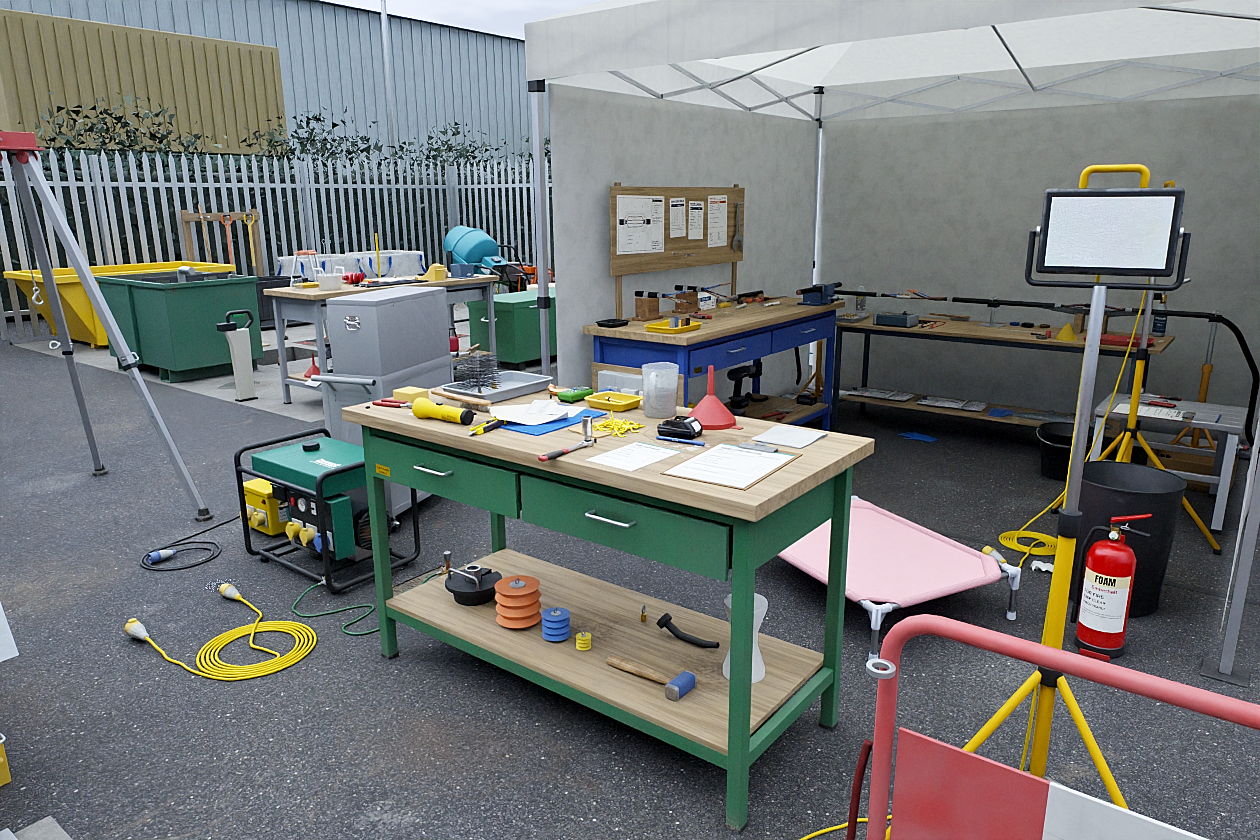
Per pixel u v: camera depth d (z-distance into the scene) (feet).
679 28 11.495
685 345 13.356
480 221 56.903
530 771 7.717
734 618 6.517
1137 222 5.183
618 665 7.992
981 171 18.737
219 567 12.068
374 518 9.213
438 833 6.970
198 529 13.472
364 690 9.012
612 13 12.093
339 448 12.125
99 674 9.355
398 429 8.404
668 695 7.535
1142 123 16.765
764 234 19.422
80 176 38.125
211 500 14.775
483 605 9.317
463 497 8.161
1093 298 5.399
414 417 8.536
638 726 7.418
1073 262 5.389
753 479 6.536
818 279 21.593
